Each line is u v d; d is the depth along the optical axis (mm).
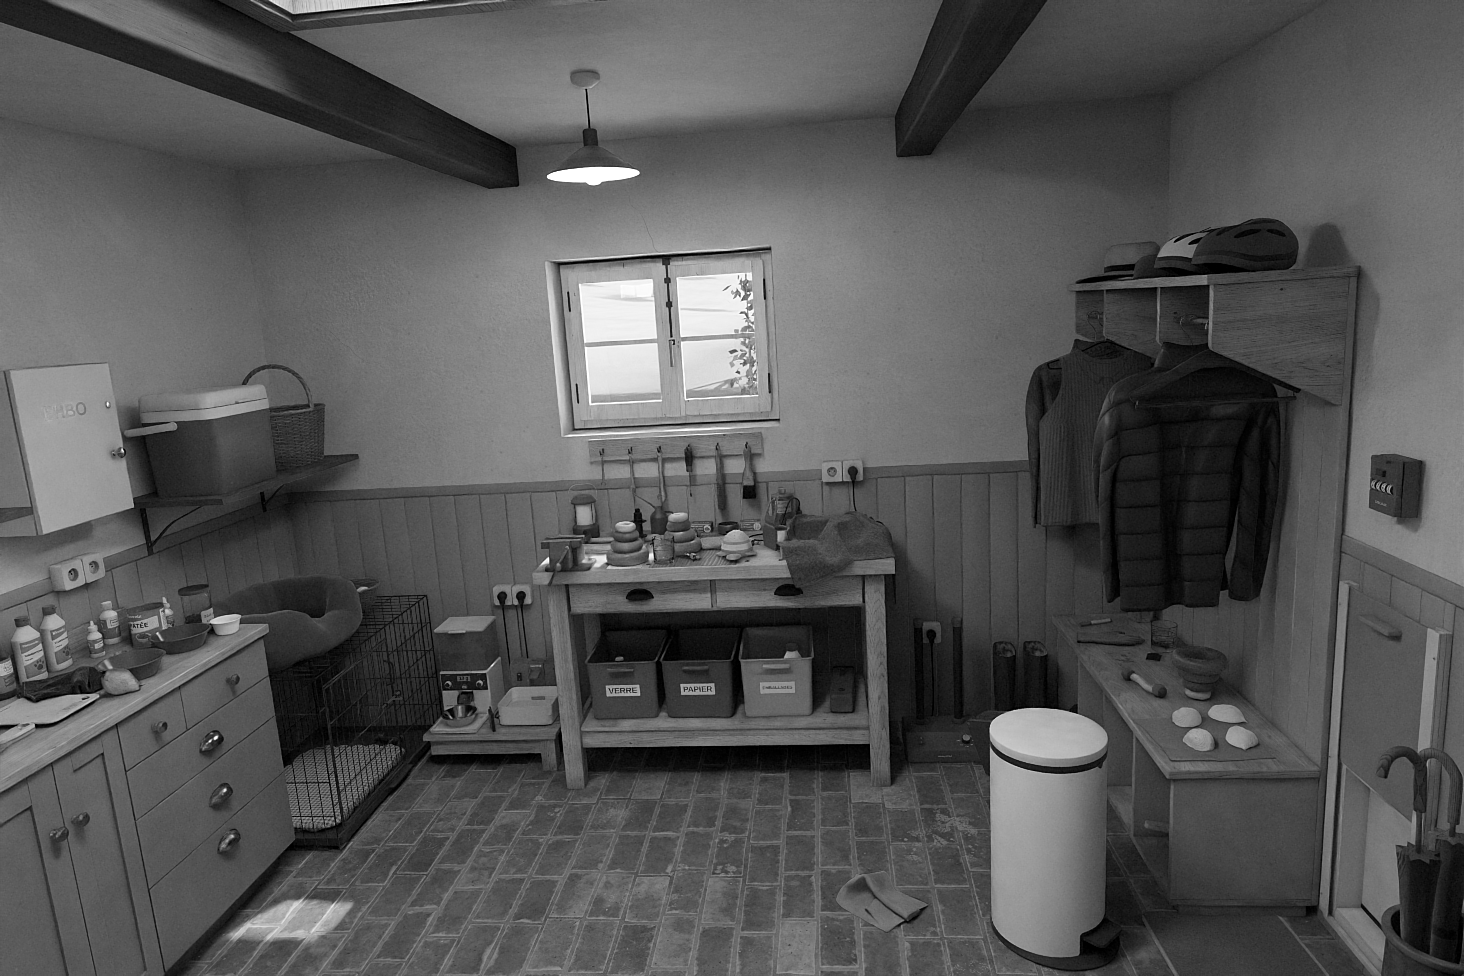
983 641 3890
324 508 4057
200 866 2690
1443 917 1875
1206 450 2619
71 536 2901
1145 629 3600
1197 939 2546
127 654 2677
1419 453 2090
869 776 3539
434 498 4000
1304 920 2605
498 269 3794
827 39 2445
